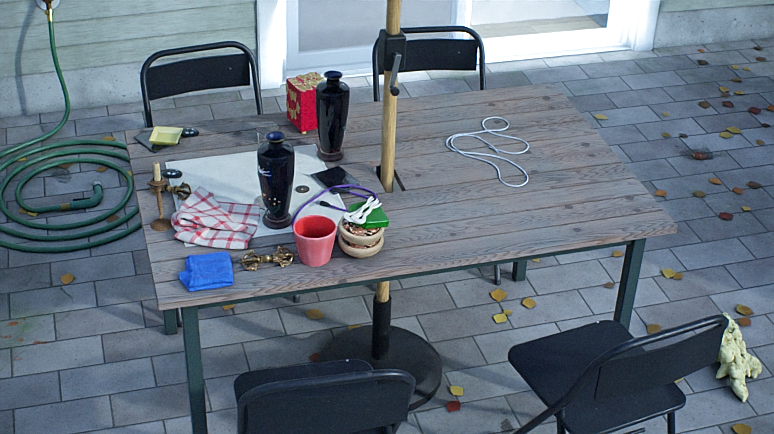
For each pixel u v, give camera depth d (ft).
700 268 13.661
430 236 9.828
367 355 11.830
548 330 12.626
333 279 9.318
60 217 14.202
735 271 13.627
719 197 14.998
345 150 10.983
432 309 12.885
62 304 12.767
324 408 8.180
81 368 11.891
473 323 12.697
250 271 9.347
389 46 9.769
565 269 13.577
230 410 11.447
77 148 15.603
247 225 9.847
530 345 10.091
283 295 9.519
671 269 13.608
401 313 12.811
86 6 15.708
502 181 10.572
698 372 12.091
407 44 13.035
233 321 12.613
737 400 11.734
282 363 12.060
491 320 12.748
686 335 12.604
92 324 12.494
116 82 16.486
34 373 11.799
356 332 12.192
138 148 10.922
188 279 9.184
